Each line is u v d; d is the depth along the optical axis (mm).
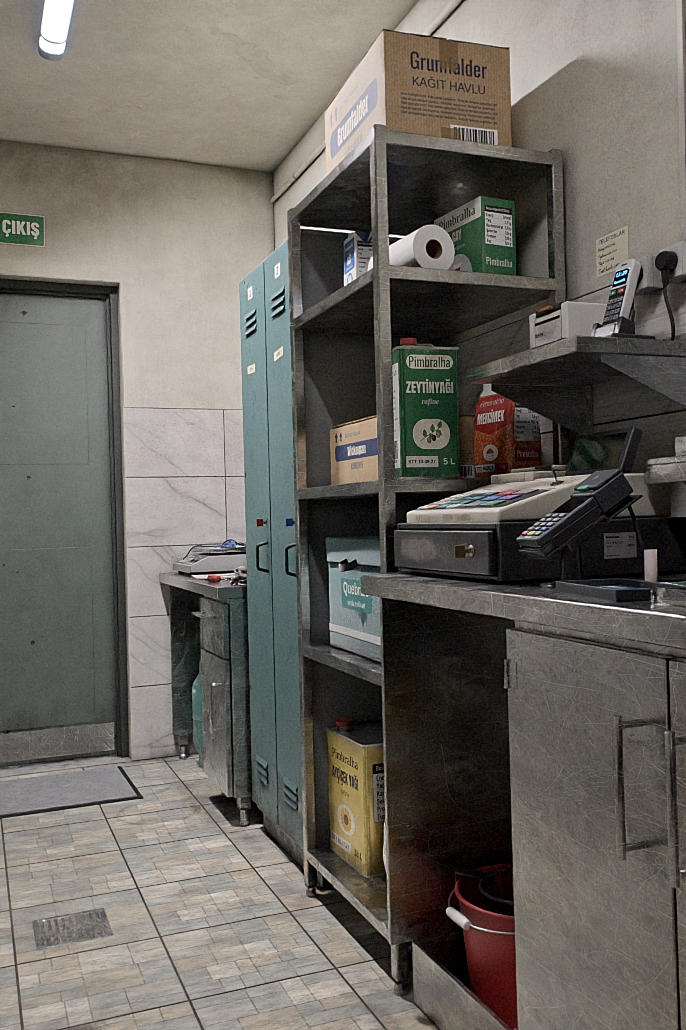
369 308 2298
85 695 4065
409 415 2087
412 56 2135
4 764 3943
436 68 2154
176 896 2564
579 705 1286
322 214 2477
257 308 2915
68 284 4015
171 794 3517
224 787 3140
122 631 4079
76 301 4075
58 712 4023
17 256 3874
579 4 2149
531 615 1355
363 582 1933
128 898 2560
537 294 2199
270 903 2500
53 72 3298
